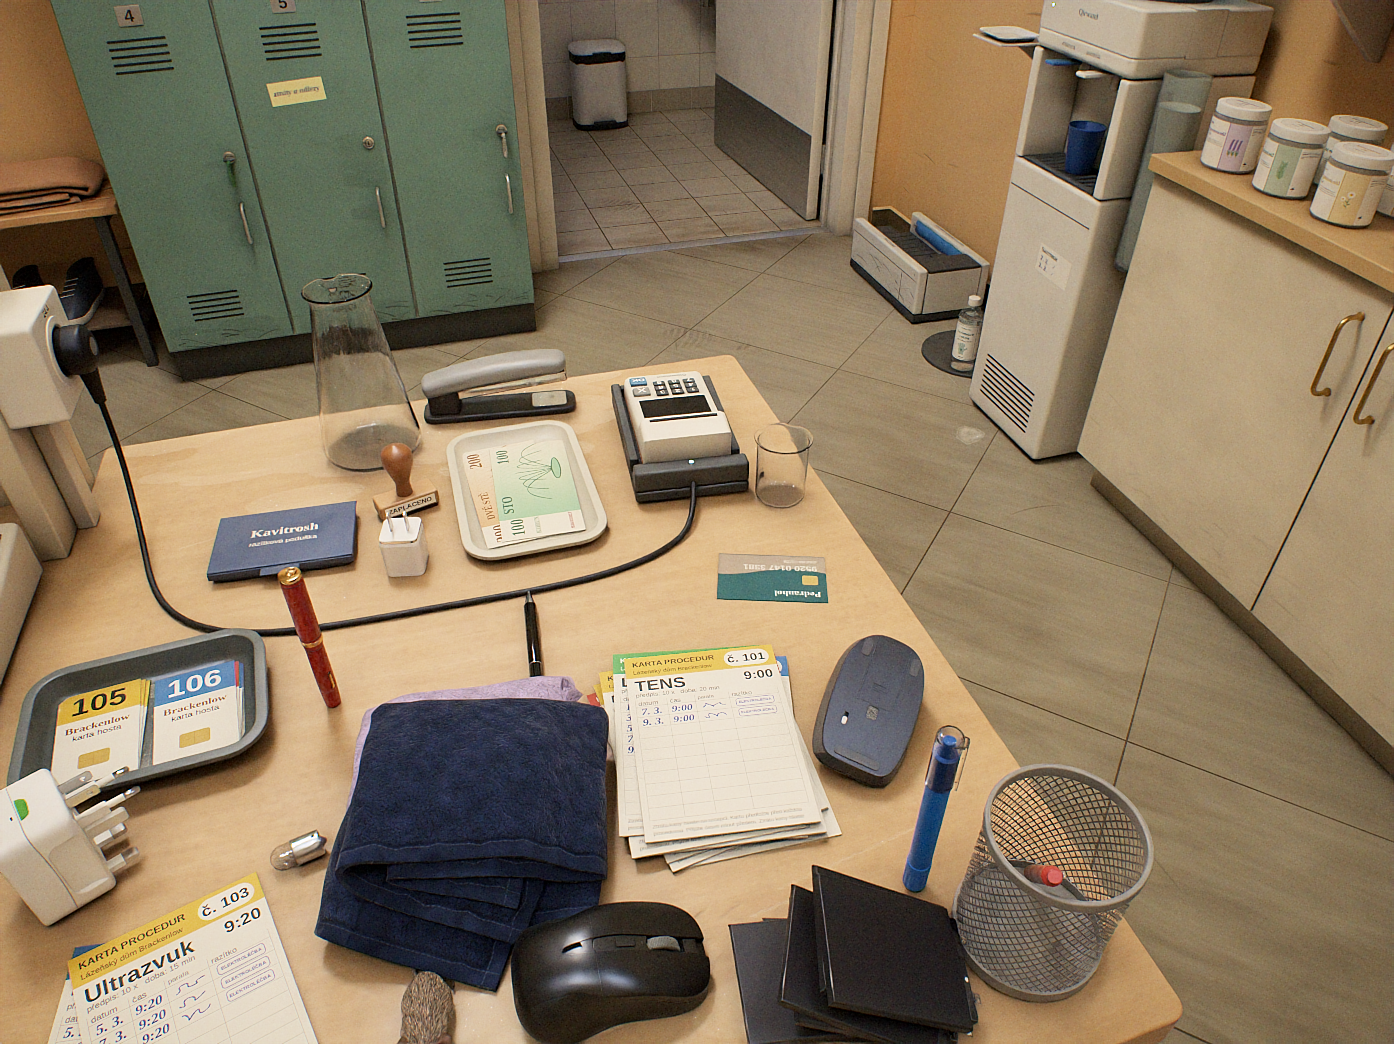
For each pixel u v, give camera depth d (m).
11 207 2.219
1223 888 1.336
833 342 2.645
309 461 0.881
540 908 0.522
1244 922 1.294
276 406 2.370
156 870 0.547
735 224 3.342
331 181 2.250
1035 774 0.494
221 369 2.485
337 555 0.754
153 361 2.527
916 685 0.622
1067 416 2.112
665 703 0.636
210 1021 0.476
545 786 0.538
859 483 2.119
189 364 2.451
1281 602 1.574
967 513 2.034
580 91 4.137
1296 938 1.273
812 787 0.589
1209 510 1.699
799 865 0.555
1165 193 1.660
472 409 0.939
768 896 0.540
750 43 3.494
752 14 3.423
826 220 3.306
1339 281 1.361
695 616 0.721
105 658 0.651
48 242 2.537
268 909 0.527
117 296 2.579
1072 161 1.885
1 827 0.483
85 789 0.510
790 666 0.681
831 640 0.701
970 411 2.362
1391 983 1.217
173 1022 0.475
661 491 0.824
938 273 2.653
